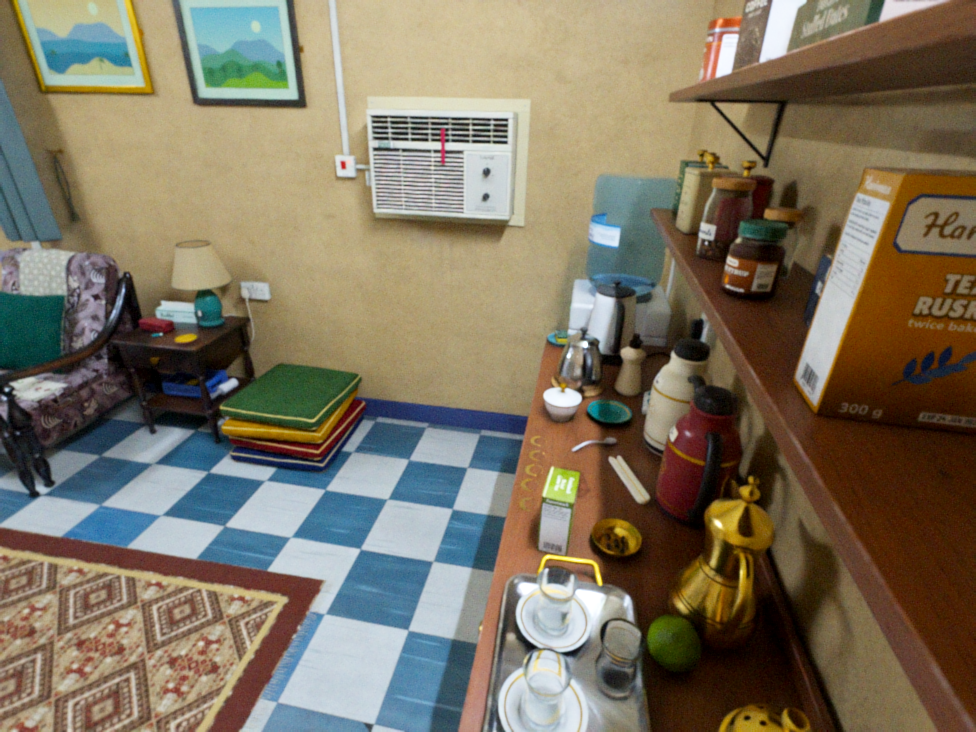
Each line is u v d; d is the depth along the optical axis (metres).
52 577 1.857
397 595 1.823
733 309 0.659
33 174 2.475
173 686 1.517
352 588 1.846
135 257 2.742
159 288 2.801
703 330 1.370
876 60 0.348
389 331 2.645
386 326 2.636
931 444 0.390
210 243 2.474
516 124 2.067
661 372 1.128
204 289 2.441
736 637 0.707
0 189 2.476
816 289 0.597
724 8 1.655
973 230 0.344
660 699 0.674
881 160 0.669
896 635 0.256
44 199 2.530
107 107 2.402
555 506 0.845
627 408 1.318
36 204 2.521
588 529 0.950
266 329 2.786
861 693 0.594
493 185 2.081
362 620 1.730
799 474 0.377
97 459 2.488
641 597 0.817
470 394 2.721
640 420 1.297
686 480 0.916
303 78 2.178
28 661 1.575
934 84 0.537
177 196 2.536
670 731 0.639
